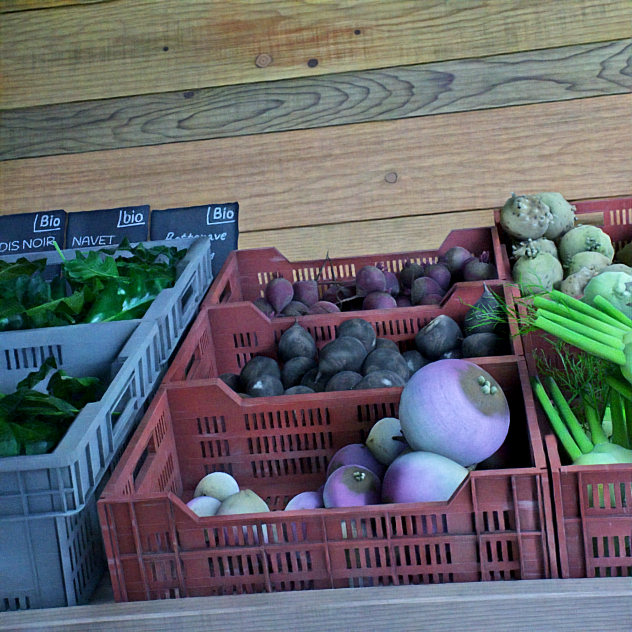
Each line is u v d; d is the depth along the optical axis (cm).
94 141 243.3
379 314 181.9
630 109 227.2
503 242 207.9
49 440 137.6
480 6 236.7
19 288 178.7
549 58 232.0
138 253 197.9
